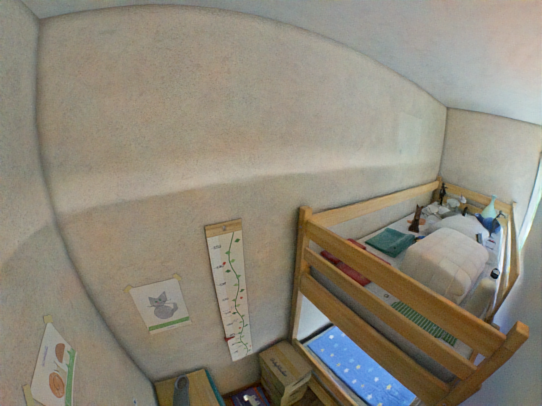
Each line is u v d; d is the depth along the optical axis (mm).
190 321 873
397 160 1339
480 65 541
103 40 368
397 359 584
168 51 492
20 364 141
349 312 805
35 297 269
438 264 719
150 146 577
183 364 950
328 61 790
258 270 987
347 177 1097
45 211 400
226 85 630
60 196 455
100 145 489
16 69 196
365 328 721
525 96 563
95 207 534
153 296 738
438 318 453
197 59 548
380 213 1429
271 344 1299
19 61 197
